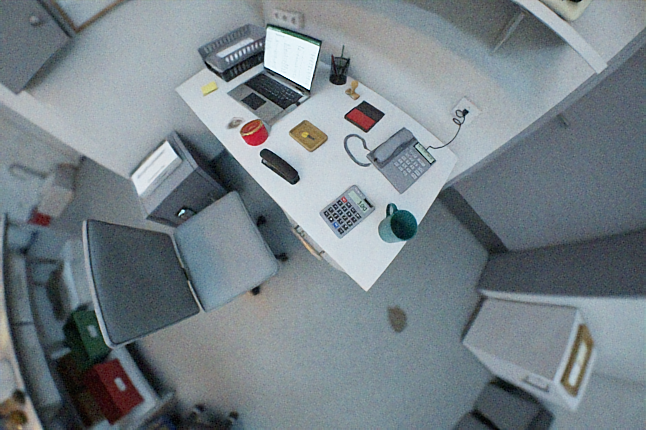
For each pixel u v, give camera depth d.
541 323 0.492
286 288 1.121
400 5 0.372
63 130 0.388
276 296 1.103
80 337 0.636
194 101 0.684
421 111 0.629
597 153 0.259
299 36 0.512
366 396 0.866
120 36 0.372
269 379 0.912
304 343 1.005
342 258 0.482
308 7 0.581
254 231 0.784
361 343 1.002
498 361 0.600
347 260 0.481
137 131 0.726
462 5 0.257
